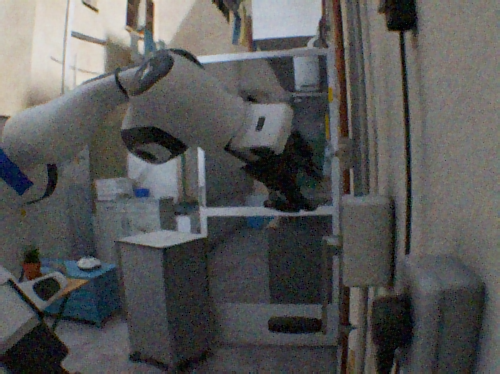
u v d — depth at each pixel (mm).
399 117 457
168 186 5151
